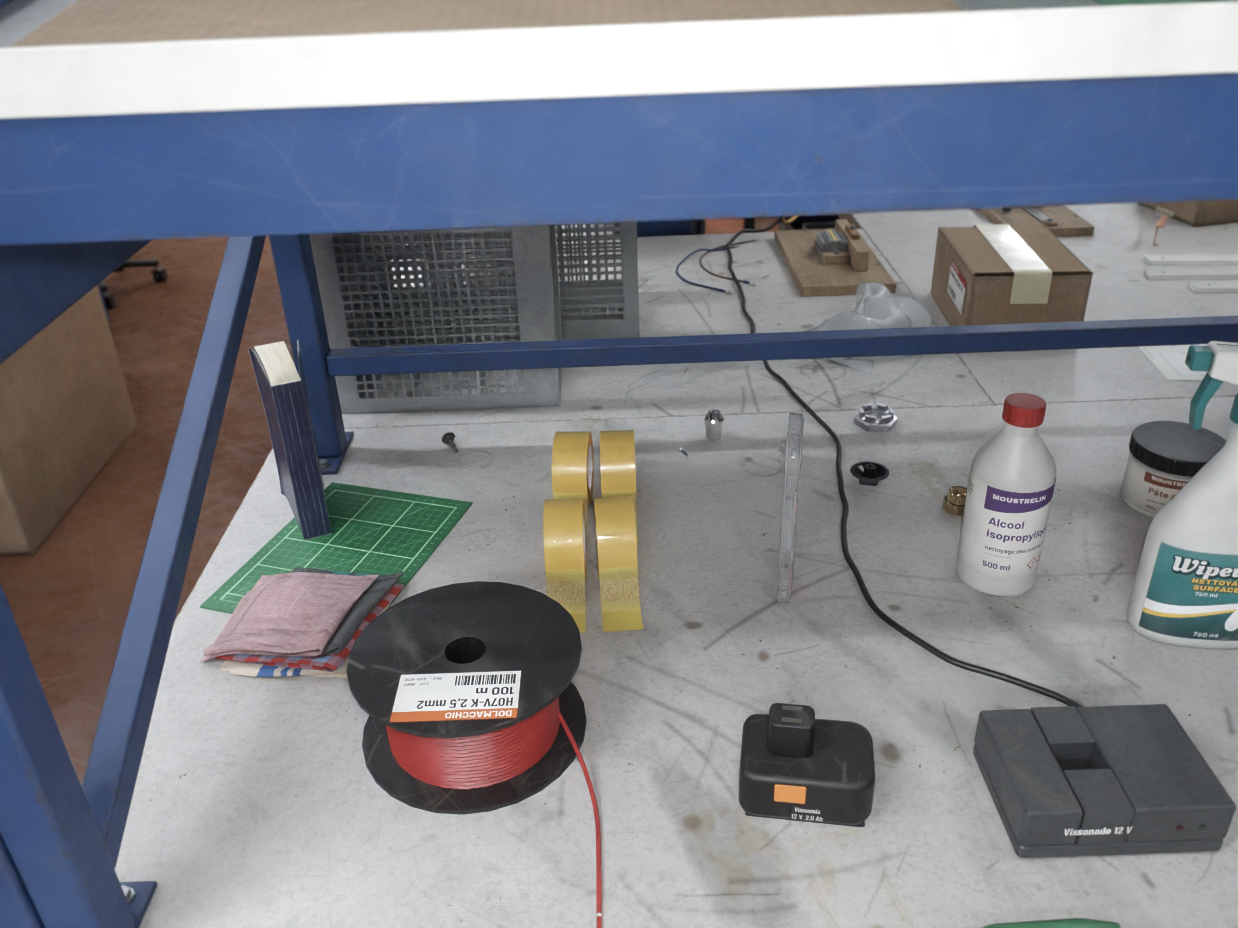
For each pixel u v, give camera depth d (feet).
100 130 1.346
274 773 2.645
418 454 4.093
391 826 2.484
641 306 5.411
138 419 10.773
